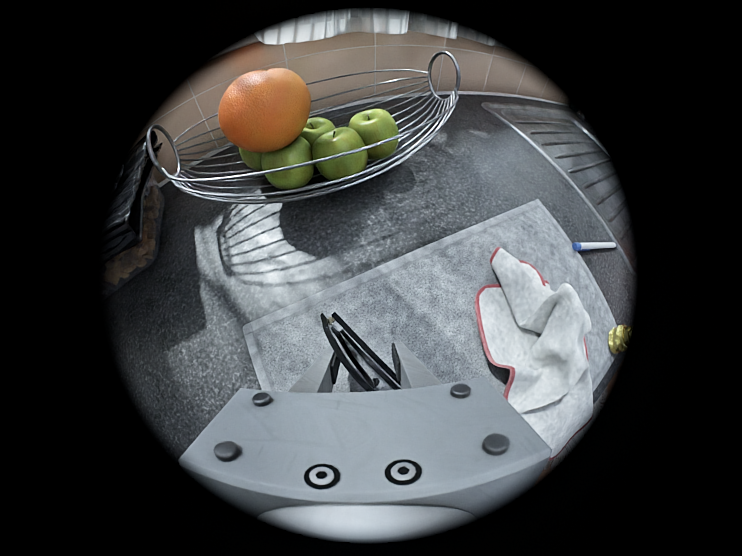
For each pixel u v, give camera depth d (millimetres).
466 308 204
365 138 230
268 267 227
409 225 246
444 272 219
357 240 239
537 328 180
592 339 182
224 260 232
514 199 267
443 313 202
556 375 149
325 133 229
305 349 190
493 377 176
